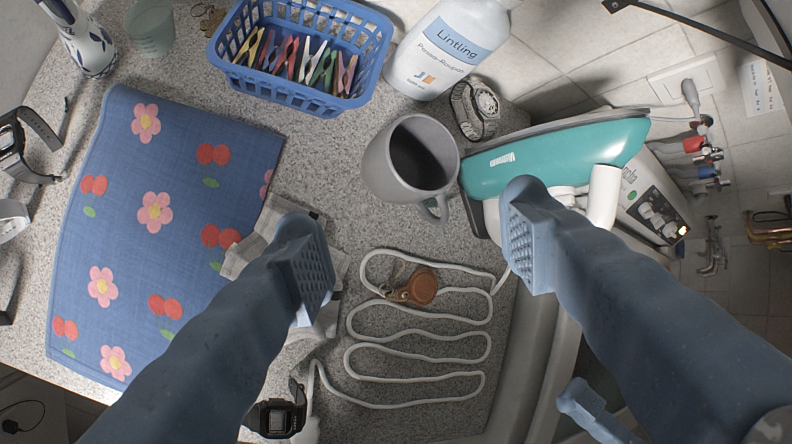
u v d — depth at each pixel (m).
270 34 0.306
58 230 0.184
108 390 0.189
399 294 0.344
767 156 0.296
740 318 0.648
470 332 0.396
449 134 0.313
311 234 0.113
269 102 0.315
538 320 0.399
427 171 0.371
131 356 0.211
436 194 0.303
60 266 0.178
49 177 0.158
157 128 0.244
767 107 0.211
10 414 0.280
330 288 0.122
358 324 0.337
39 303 0.159
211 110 0.285
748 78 0.196
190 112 0.263
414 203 0.362
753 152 0.313
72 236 0.191
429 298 0.363
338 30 0.360
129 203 0.232
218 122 0.278
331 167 0.342
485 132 0.383
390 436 0.335
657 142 0.420
